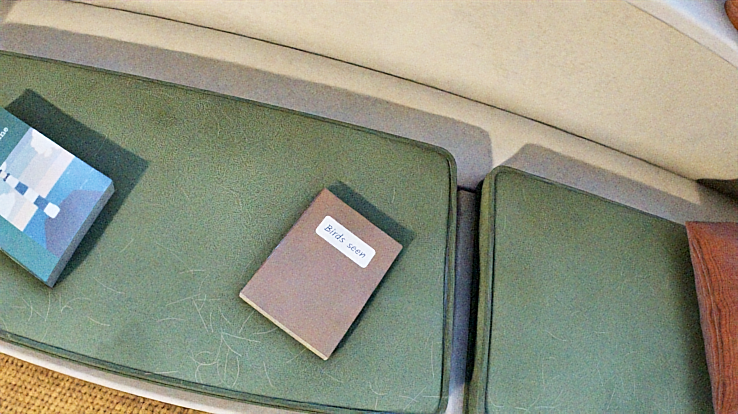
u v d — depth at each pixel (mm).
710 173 894
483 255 667
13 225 457
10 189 470
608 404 606
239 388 498
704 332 669
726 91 696
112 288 491
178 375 484
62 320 463
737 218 930
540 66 730
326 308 542
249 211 571
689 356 675
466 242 705
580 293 660
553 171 804
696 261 694
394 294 585
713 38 496
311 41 740
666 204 864
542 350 610
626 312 670
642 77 712
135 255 513
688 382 655
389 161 655
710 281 661
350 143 649
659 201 861
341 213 590
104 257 501
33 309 456
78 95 561
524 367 596
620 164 863
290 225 580
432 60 750
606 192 824
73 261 488
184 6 691
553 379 599
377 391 537
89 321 471
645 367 644
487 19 667
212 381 492
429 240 628
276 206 583
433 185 663
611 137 850
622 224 730
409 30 703
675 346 674
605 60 697
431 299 598
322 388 522
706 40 501
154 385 518
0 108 499
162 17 711
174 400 520
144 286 503
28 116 531
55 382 840
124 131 562
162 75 671
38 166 490
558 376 602
